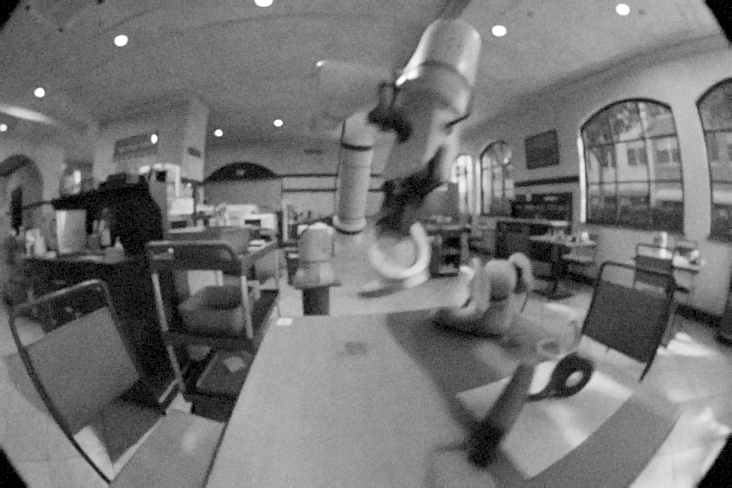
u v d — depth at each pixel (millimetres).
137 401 876
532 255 3627
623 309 534
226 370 1146
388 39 2523
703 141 751
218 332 956
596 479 111
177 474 296
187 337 877
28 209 2715
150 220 1173
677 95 928
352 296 3074
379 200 7805
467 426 291
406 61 3039
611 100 2064
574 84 2610
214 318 941
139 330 864
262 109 4637
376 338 601
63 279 700
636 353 428
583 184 2969
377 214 310
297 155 7315
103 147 3177
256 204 7282
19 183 2471
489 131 5321
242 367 1188
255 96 3983
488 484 179
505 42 2205
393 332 632
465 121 5355
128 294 825
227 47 2353
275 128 5966
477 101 4162
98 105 2506
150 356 906
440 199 4183
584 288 2763
